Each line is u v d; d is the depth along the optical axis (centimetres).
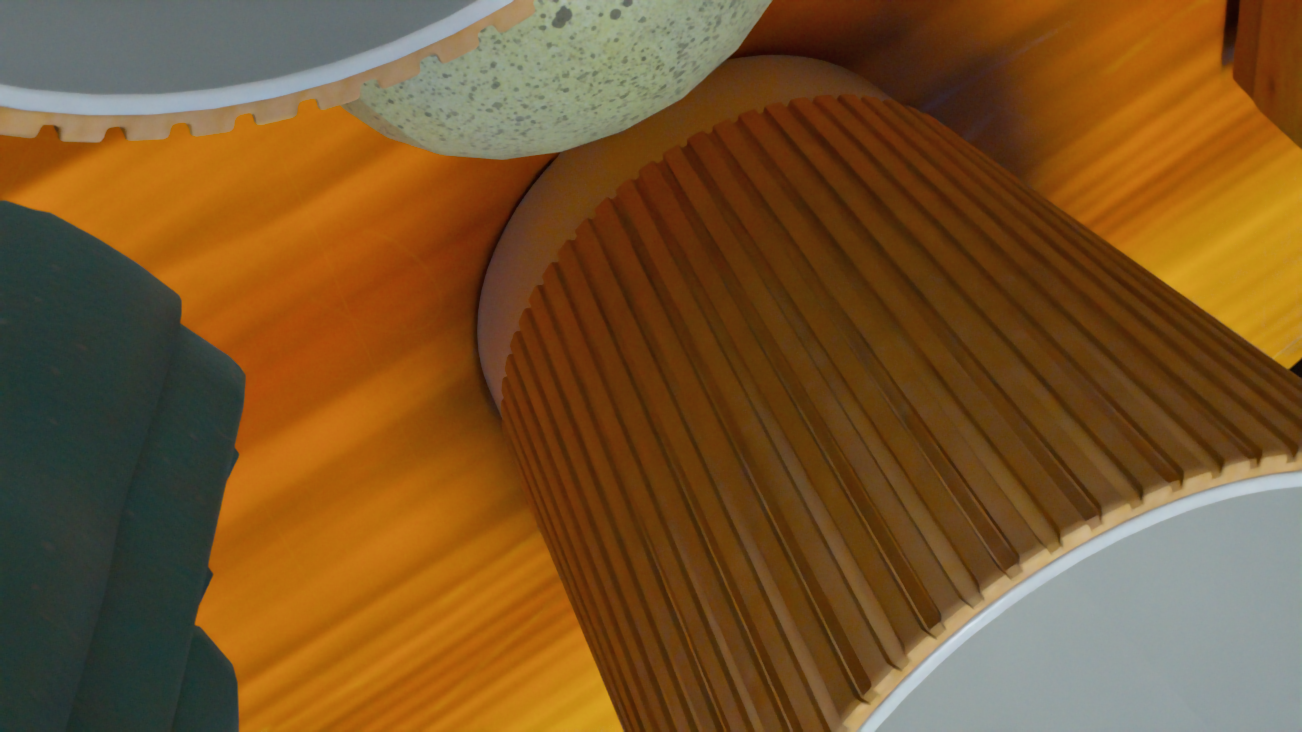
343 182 35.5
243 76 20.1
